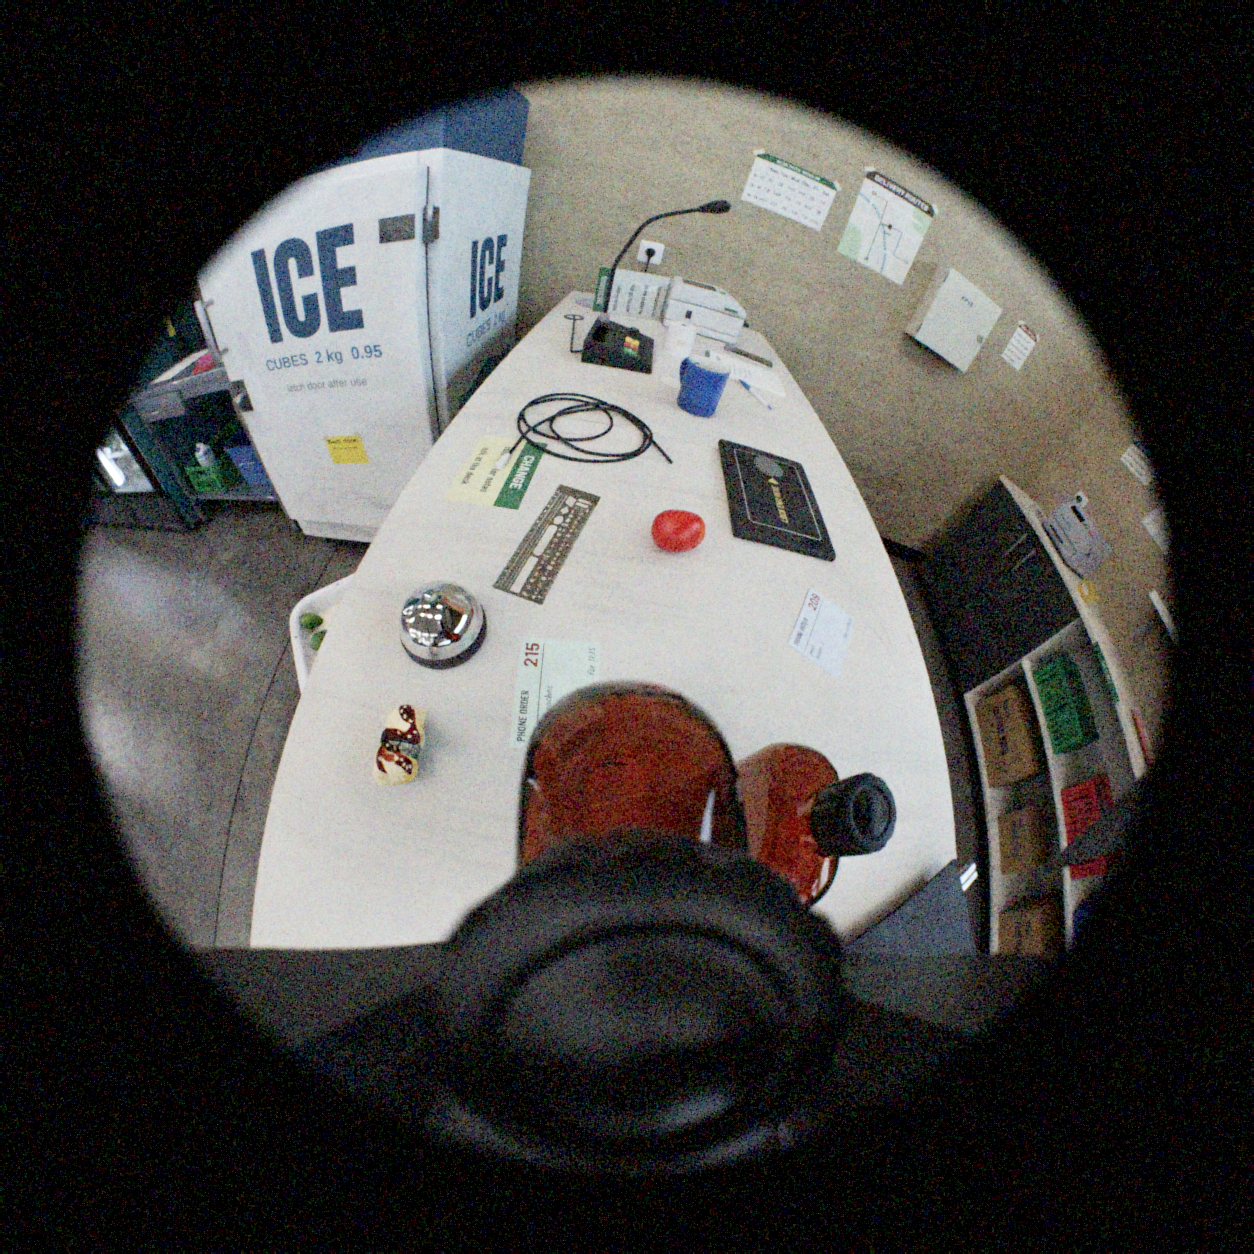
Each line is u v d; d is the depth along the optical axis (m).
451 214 0.485
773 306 1.096
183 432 1.004
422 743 0.290
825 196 0.667
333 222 0.372
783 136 0.512
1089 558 0.912
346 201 0.341
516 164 0.616
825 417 1.467
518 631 0.368
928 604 1.937
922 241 0.682
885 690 0.412
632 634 0.389
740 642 0.408
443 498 0.440
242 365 0.600
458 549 0.405
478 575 0.392
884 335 1.073
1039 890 0.904
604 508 0.476
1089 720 0.912
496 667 0.345
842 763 0.353
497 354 1.128
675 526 0.416
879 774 0.353
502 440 0.518
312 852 0.223
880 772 0.354
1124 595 0.808
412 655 0.321
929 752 0.377
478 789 0.287
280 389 0.703
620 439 0.565
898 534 1.970
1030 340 0.789
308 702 0.287
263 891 0.188
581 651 0.368
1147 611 0.679
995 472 1.431
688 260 0.991
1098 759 0.837
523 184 0.686
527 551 0.420
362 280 0.512
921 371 1.148
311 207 0.323
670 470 0.544
